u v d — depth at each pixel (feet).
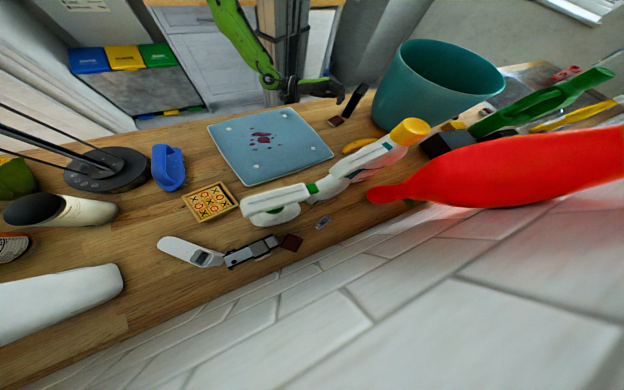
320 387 0.282
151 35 4.316
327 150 1.692
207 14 3.196
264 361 0.389
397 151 1.032
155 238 1.236
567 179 0.514
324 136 1.878
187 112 5.327
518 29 3.740
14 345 0.927
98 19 3.554
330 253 1.133
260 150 1.538
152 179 1.419
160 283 1.127
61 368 0.914
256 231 1.350
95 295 0.921
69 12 3.337
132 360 0.666
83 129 3.946
